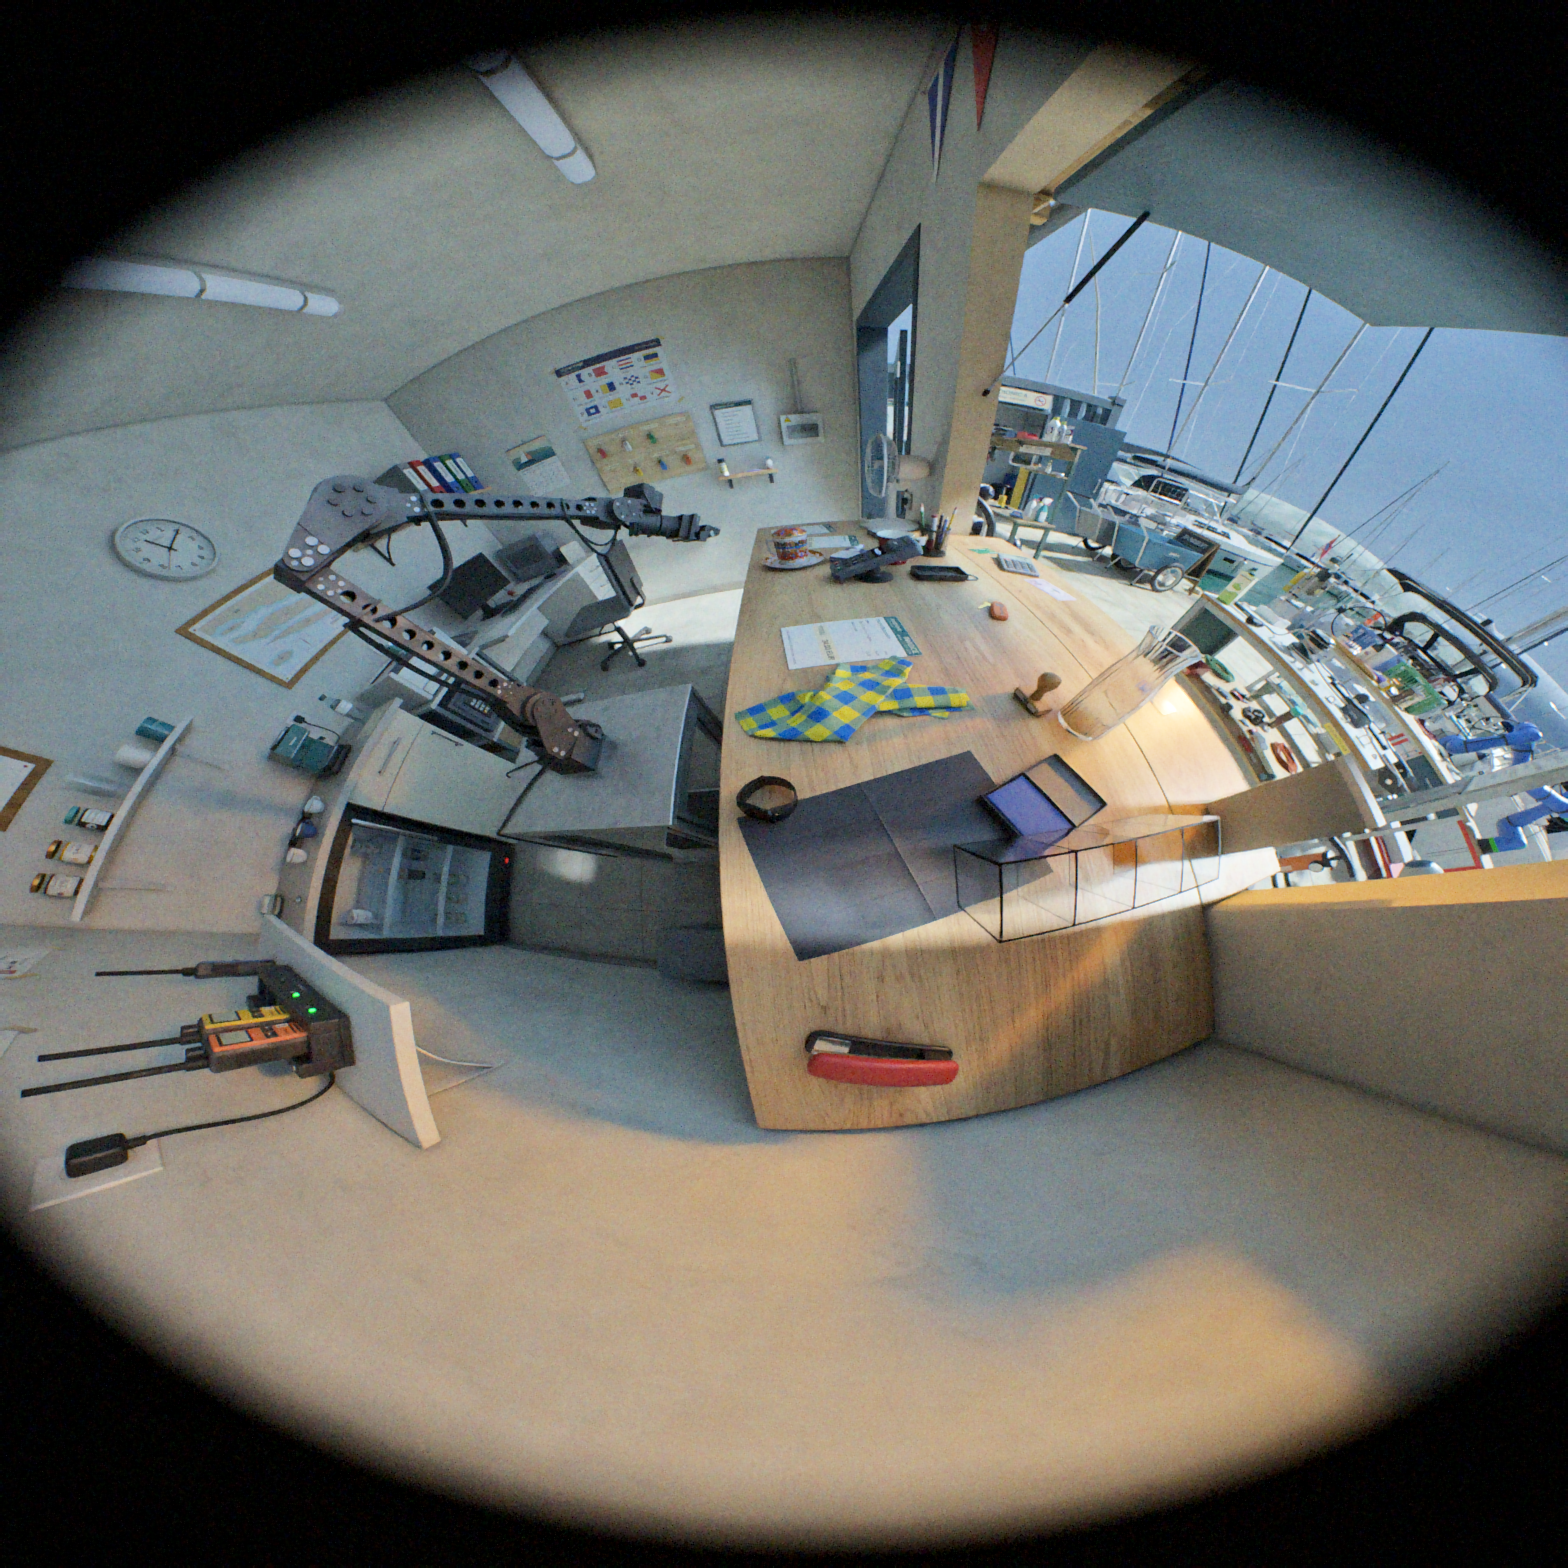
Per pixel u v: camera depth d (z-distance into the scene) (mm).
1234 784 327
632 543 1607
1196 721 388
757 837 352
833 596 575
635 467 1000
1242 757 856
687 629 1981
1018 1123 151
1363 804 103
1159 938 250
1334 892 119
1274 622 659
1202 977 210
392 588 688
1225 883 263
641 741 527
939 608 539
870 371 509
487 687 299
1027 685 413
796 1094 206
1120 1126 100
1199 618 927
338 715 606
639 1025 466
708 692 1647
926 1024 242
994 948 276
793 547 601
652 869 1212
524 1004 455
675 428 802
